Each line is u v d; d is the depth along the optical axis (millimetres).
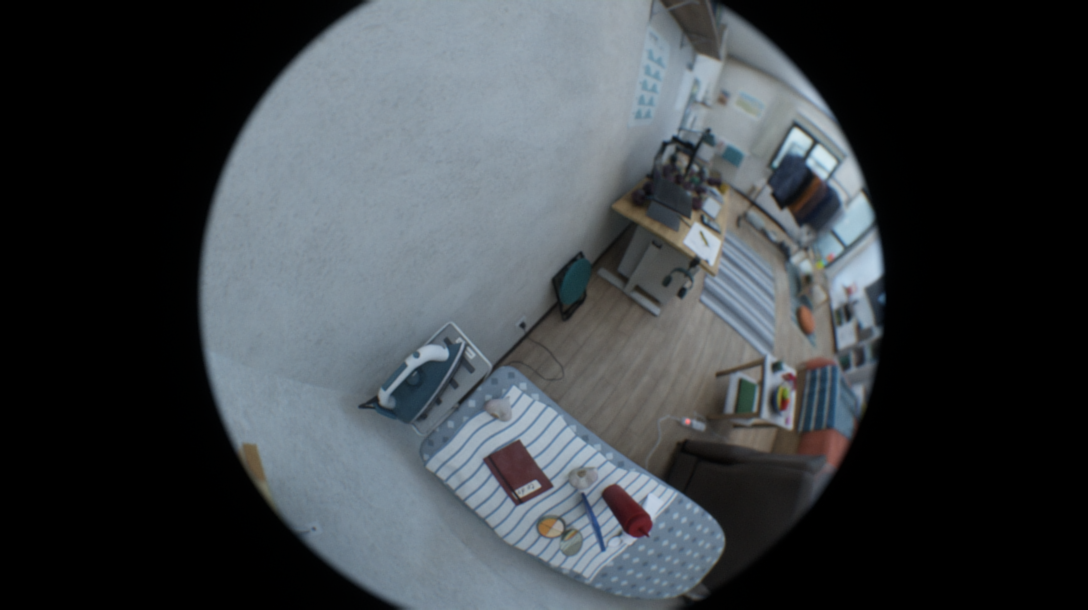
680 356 1331
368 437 331
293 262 169
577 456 387
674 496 300
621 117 604
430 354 405
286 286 170
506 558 247
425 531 207
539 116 377
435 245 418
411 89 167
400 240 336
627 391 1237
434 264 449
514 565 231
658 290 1441
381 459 308
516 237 649
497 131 338
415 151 249
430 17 87
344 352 335
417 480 344
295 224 149
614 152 760
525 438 411
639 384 1255
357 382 406
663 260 1227
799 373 951
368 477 230
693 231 955
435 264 451
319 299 238
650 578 161
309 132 99
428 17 85
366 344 387
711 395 1154
